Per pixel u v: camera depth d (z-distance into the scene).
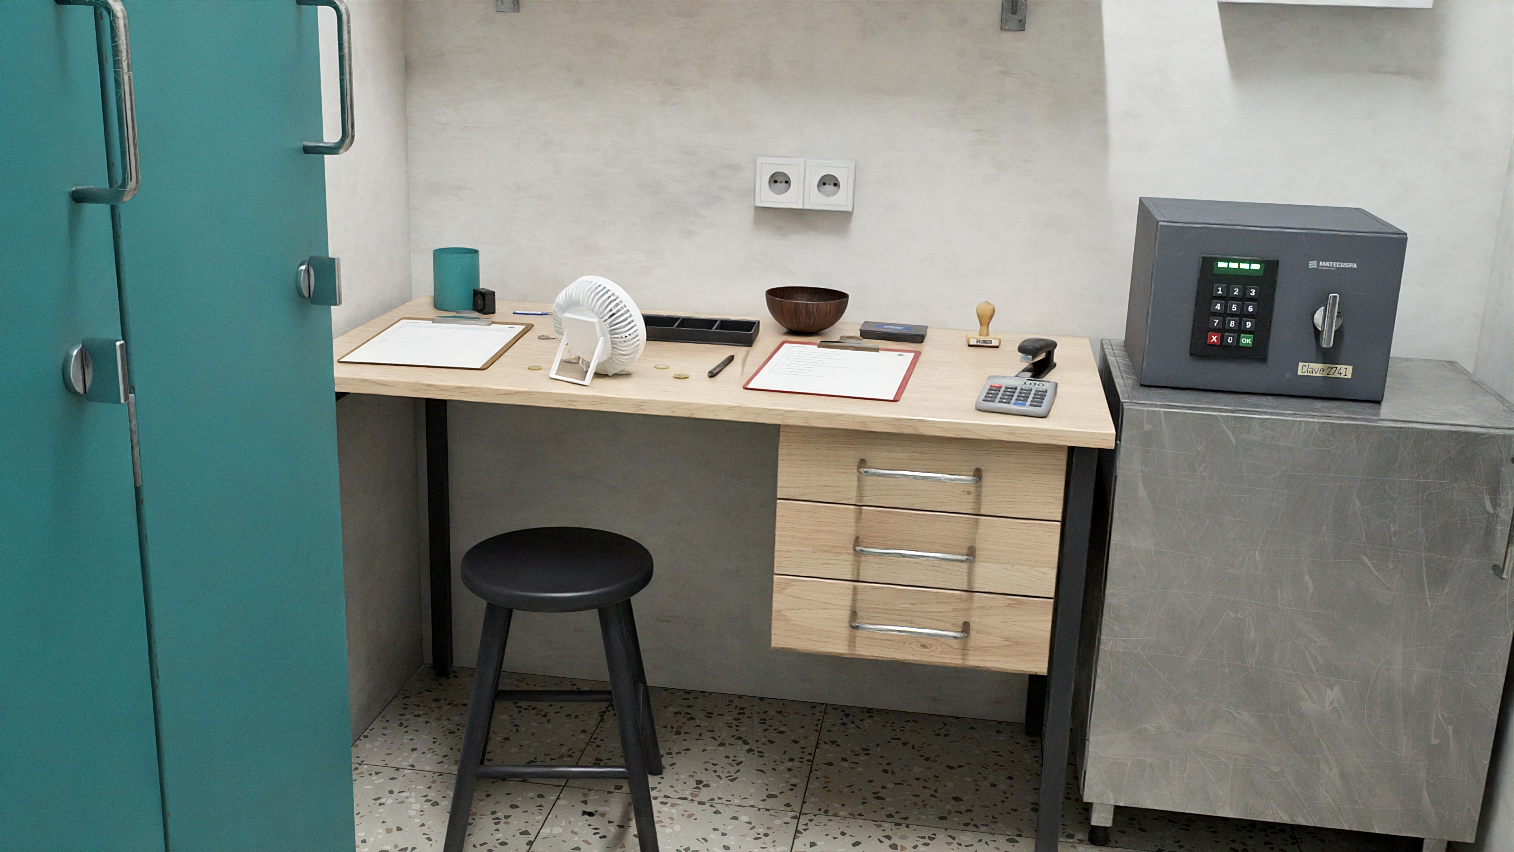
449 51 2.605
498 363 2.244
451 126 2.640
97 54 0.869
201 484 1.024
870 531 2.112
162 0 0.932
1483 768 2.192
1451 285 2.452
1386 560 2.133
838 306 2.477
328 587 1.245
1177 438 2.132
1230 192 2.466
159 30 0.931
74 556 0.882
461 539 2.853
